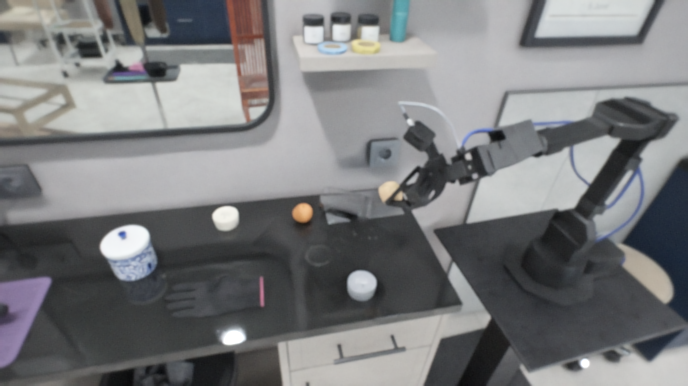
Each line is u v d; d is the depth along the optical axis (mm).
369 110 983
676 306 1435
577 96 1088
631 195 1441
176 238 935
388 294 825
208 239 937
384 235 974
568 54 1006
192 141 932
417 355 962
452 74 969
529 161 1211
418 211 1260
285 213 1028
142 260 810
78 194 956
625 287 914
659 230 1469
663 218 1449
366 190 1128
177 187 1005
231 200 1069
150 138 904
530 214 1124
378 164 1072
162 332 730
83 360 680
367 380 990
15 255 870
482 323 1699
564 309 855
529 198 1324
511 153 615
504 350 1084
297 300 803
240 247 920
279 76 877
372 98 964
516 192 1290
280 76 878
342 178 1104
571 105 1104
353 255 914
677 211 1397
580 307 861
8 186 888
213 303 784
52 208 965
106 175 940
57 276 827
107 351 695
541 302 868
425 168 681
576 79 1062
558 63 1016
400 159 1106
